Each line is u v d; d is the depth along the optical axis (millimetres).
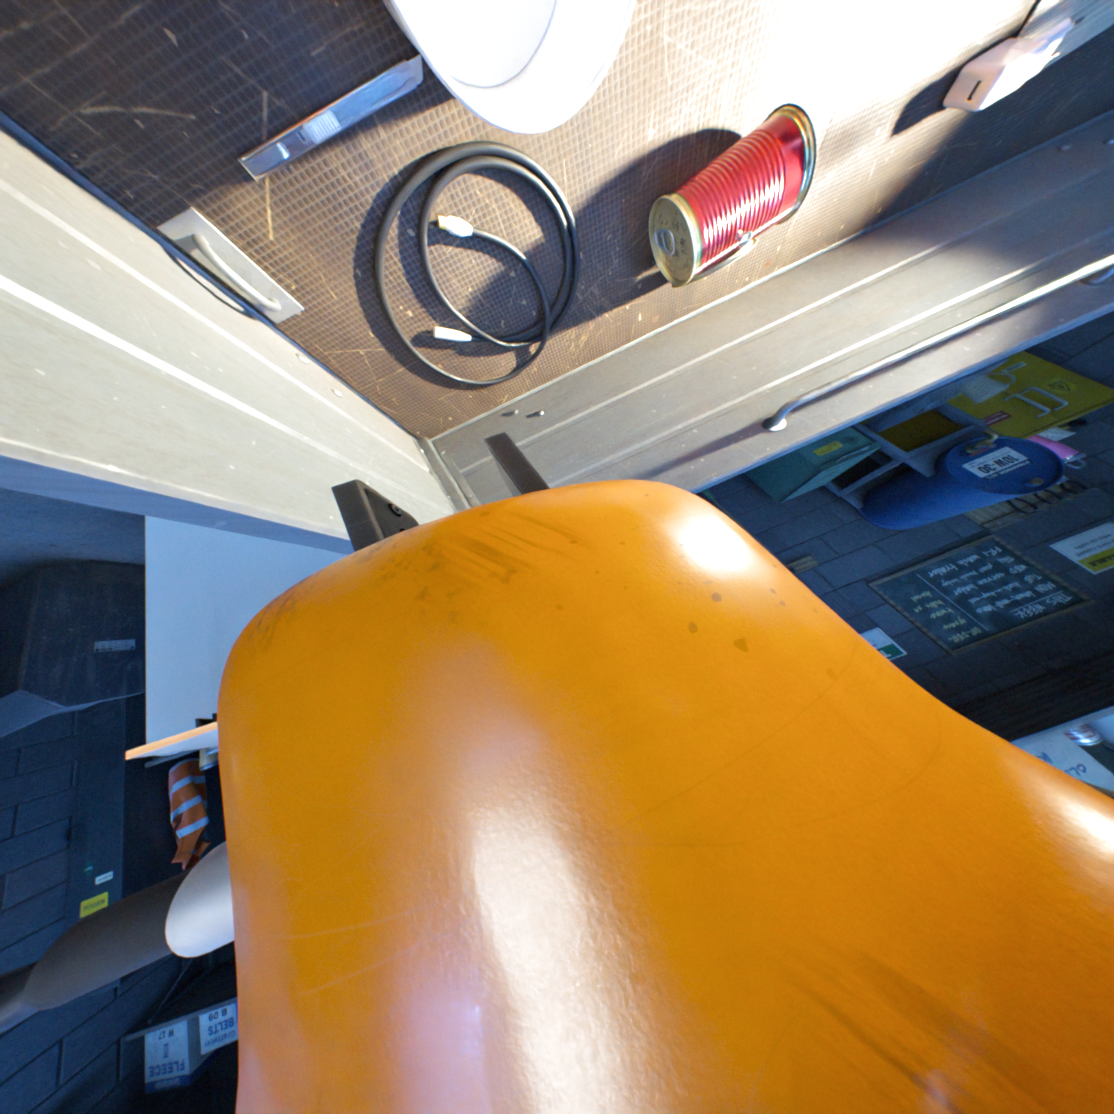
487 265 304
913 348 321
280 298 268
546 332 380
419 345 349
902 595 1712
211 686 668
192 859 1815
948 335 320
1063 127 406
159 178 196
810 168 271
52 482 95
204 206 212
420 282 297
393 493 275
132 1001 1644
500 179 254
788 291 432
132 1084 1522
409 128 215
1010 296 359
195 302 208
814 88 276
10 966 1471
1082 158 400
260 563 871
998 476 1301
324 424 250
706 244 299
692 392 411
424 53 159
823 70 268
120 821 1747
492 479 436
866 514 1842
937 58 290
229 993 1570
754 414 380
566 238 304
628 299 394
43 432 92
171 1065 1502
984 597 1631
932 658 1601
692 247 304
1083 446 1641
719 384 406
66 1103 1393
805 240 413
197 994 1666
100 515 867
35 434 90
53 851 1724
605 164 270
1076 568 1596
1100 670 1308
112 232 182
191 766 1998
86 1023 1525
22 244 127
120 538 962
